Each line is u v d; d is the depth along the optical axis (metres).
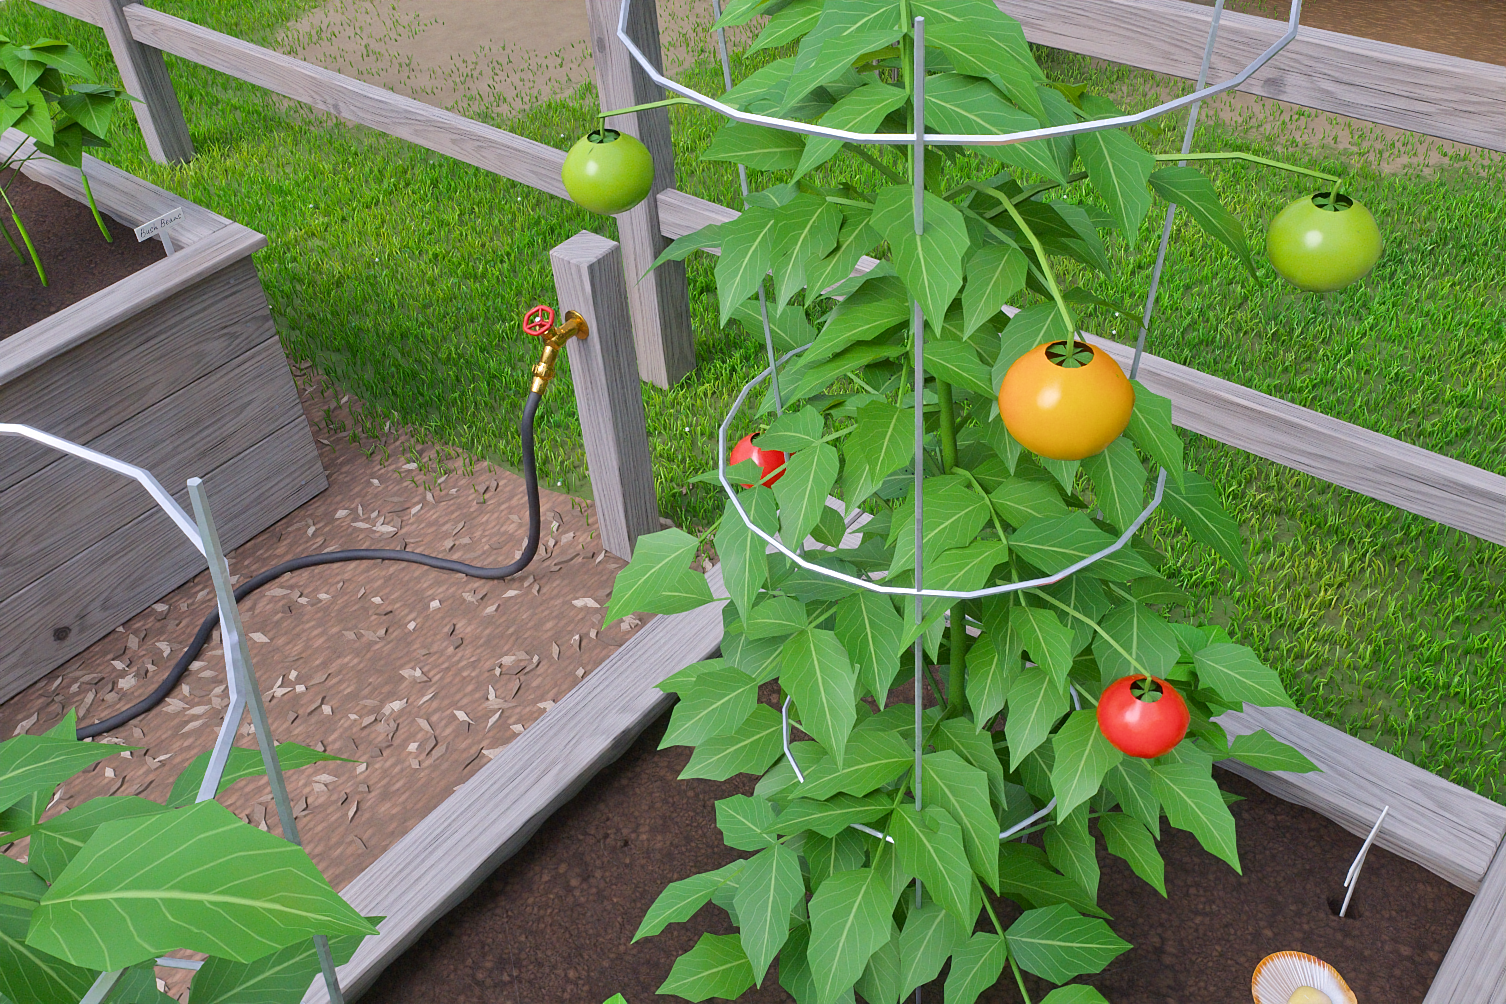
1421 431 2.640
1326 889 1.380
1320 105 1.737
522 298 3.180
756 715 1.285
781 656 1.029
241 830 0.352
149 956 0.321
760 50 4.165
